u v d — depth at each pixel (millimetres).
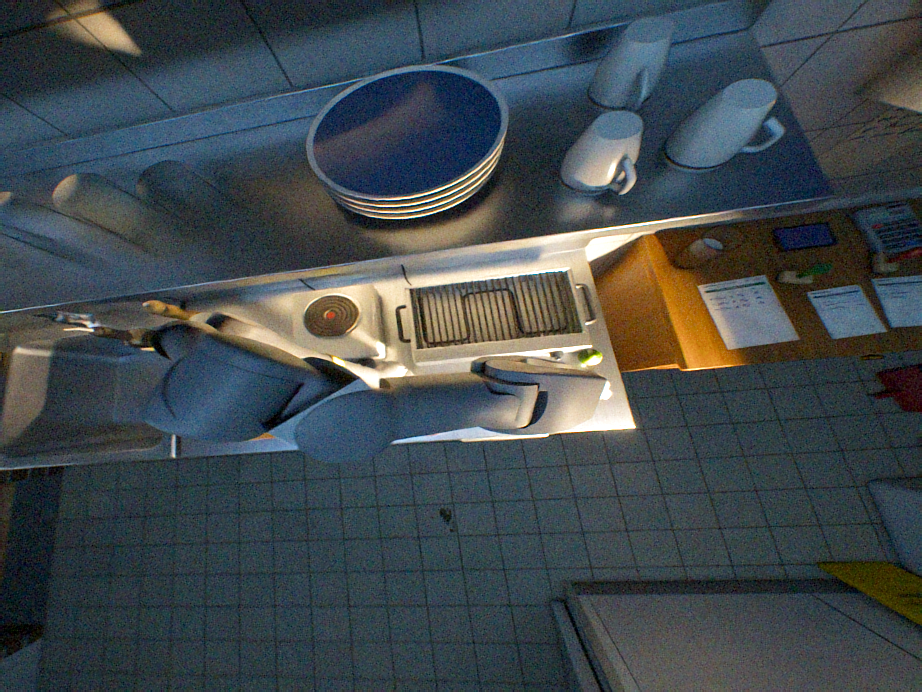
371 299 758
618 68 271
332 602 1508
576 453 1496
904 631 1001
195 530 1673
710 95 296
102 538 1736
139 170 378
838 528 1302
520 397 247
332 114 297
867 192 638
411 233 309
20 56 284
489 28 293
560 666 1334
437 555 1488
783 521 1332
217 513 1678
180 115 345
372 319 747
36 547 1779
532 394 251
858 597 1161
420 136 275
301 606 1526
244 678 1493
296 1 262
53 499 1827
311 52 301
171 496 1731
